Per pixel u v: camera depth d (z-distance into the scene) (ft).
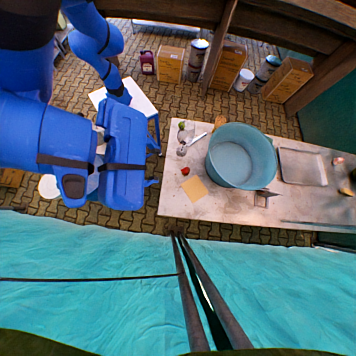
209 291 1.176
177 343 0.750
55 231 2.986
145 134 0.734
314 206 2.105
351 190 2.252
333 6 2.267
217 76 5.480
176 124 2.330
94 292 1.213
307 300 1.336
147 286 1.375
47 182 3.428
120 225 4.256
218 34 3.938
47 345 0.457
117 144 0.558
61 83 5.660
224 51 4.475
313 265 2.577
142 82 5.922
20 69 0.290
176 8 3.621
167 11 3.718
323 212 2.088
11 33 0.209
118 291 1.280
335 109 4.301
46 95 0.444
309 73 4.530
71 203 0.411
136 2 3.540
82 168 0.417
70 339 0.684
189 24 4.385
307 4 2.365
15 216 3.354
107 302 1.105
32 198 4.250
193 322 0.774
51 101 5.354
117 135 0.594
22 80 0.319
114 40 1.450
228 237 4.370
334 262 2.818
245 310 1.117
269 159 1.771
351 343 0.730
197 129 2.332
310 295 1.431
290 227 1.982
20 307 0.822
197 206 1.976
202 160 2.178
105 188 0.538
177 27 6.483
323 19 2.838
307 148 2.421
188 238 4.284
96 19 1.148
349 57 3.389
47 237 2.384
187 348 0.726
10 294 0.934
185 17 3.829
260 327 0.917
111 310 1.030
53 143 0.351
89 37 1.371
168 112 5.536
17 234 2.226
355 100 3.681
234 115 5.754
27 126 0.302
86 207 4.313
